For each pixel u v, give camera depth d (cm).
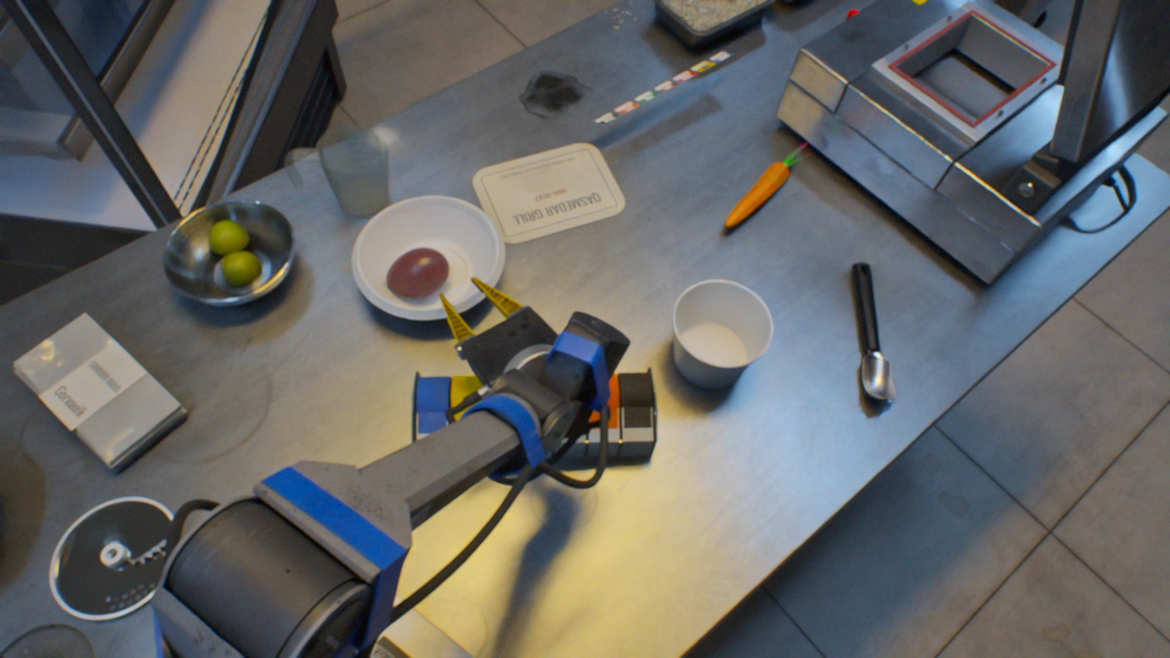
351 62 242.7
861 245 106.0
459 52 247.7
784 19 129.2
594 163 110.7
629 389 85.3
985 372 97.0
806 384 94.7
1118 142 99.3
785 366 95.8
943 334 99.5
